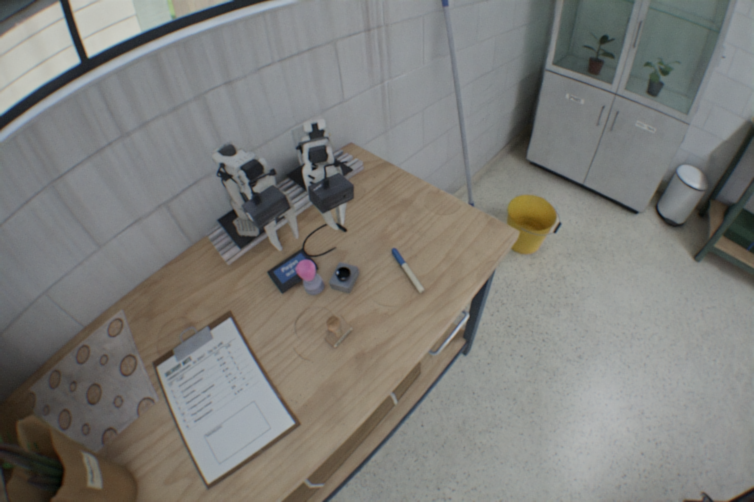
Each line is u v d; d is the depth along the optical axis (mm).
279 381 530
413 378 1098
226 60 658
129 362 503
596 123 1833
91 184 497
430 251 772
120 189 560
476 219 849
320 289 679
